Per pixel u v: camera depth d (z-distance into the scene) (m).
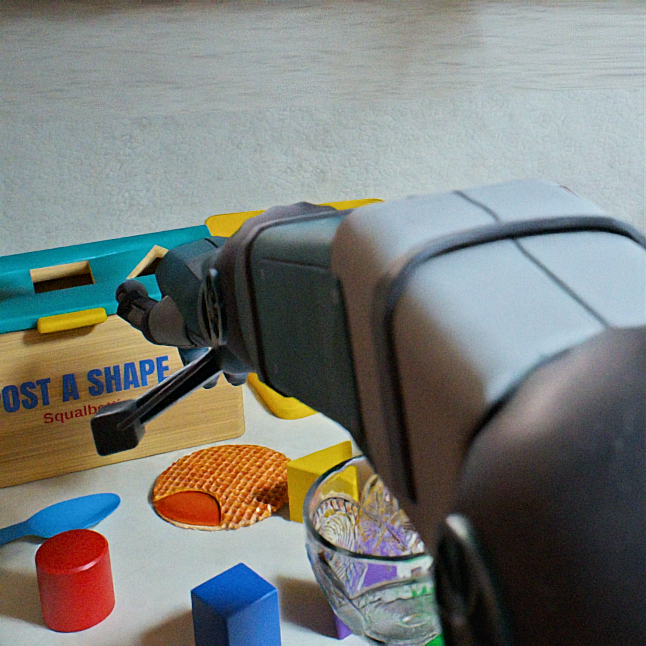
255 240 0.528
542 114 1.260
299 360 0.457
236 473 0.886
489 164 1.254
